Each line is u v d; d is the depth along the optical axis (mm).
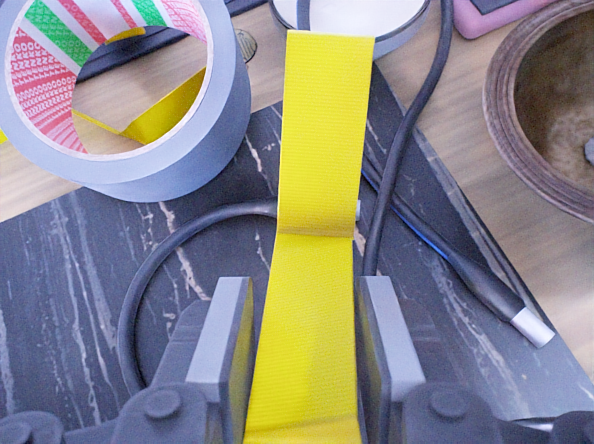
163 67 272
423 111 244
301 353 102
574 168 210
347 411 88
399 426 71
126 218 233
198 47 275
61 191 247
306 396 94
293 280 121
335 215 138
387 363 79
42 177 251
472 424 65
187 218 230
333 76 126
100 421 198
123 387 202
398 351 81
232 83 189
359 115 128
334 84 126
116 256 226
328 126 130
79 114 242
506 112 183
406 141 224
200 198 234
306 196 137
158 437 64
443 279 207
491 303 193
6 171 255
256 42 272
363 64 124
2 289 225
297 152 133
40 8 199
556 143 216
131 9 229
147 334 210
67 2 208
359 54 123
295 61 125
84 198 240
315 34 123
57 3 204
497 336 195
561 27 198
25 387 206
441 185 224
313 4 229
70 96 240
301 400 93
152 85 268
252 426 93
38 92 211
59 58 225
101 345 210
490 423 65
